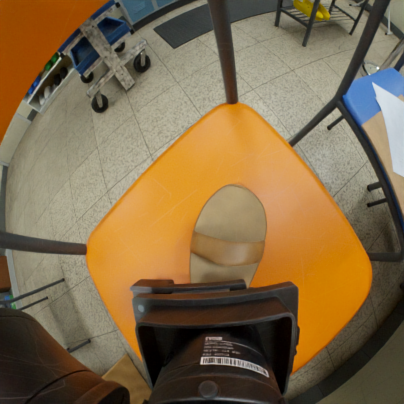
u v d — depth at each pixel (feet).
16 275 3.004
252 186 0.665
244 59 2.559
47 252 0.520
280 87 2.328
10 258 3.080
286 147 0.660
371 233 1.676
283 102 2.272
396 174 0.501
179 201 0.710
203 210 0.628
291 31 2.550
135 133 2.658
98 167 2.705
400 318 1.039
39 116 4.049
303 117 2.172
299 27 2.547
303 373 1.494
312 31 2.471
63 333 2.294
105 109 2.942
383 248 1.573
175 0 3.132
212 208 0.625
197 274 0.599
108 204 2.516
